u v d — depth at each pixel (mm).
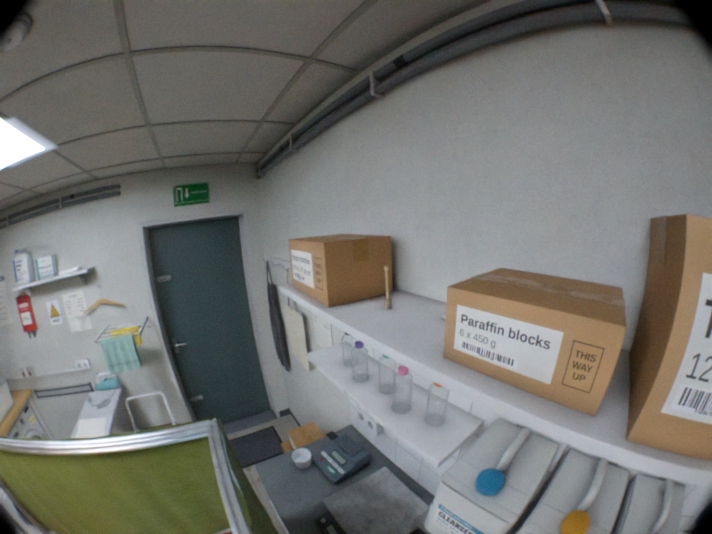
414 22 475
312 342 1526
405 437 566
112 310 1449
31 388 844
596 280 336
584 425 182
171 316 1913
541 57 304
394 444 952
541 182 402
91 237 1282
